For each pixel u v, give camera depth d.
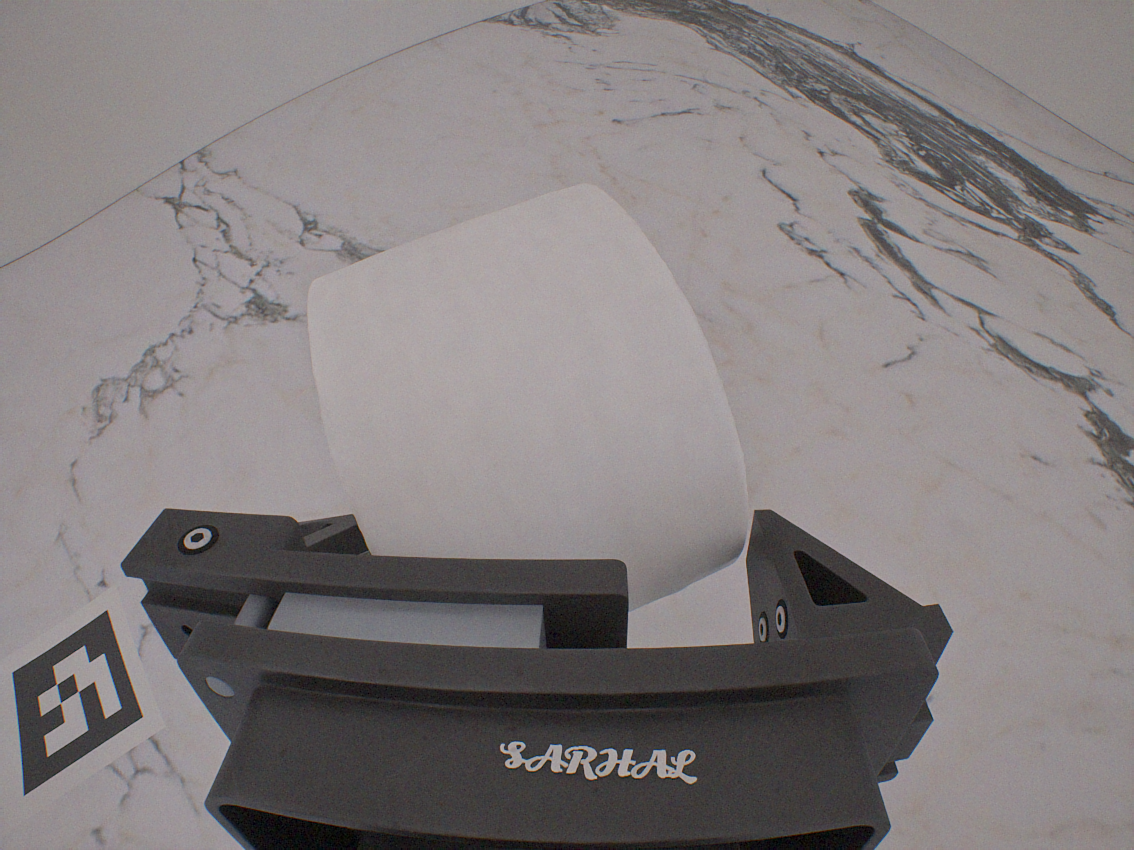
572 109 0.408
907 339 0.311
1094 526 0.254
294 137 0.411
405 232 0.353
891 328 0.314
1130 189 0.383
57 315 0.340
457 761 0.063
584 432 0.117
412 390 0.114
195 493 0.276
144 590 0.251
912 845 0.194
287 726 0.066
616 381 0.118
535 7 0.495
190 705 0.226
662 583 0.138
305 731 0.065
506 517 0.115
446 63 0.448
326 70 0.437
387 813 0.057
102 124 0.347
